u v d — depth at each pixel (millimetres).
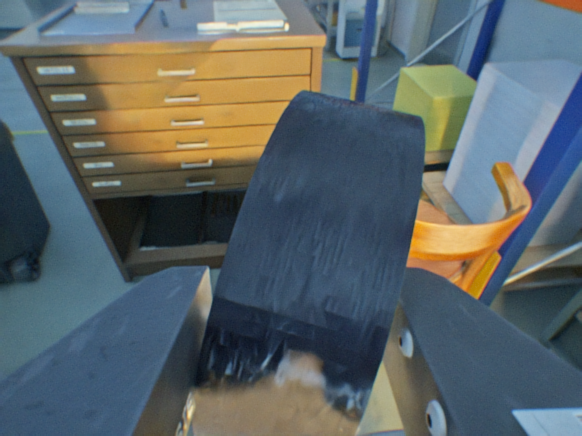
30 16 4661
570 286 1559
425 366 66
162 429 65
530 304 1488
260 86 1080
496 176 1001
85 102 1050
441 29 3414
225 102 1100
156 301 83
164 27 1066
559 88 1291
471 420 55
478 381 62
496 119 1462
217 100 1092
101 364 65
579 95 860
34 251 1642
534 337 1375
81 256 1706
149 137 1145
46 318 1449
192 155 1206
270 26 1065
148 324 75
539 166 993
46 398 59
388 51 4137
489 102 1496
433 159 2104
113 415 56
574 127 879
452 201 1801
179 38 977
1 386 62
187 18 1153
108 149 1155
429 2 3453
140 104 1073
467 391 60
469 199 1689
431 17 3530
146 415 58
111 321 77
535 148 1277
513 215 742
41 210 1785
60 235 1817
